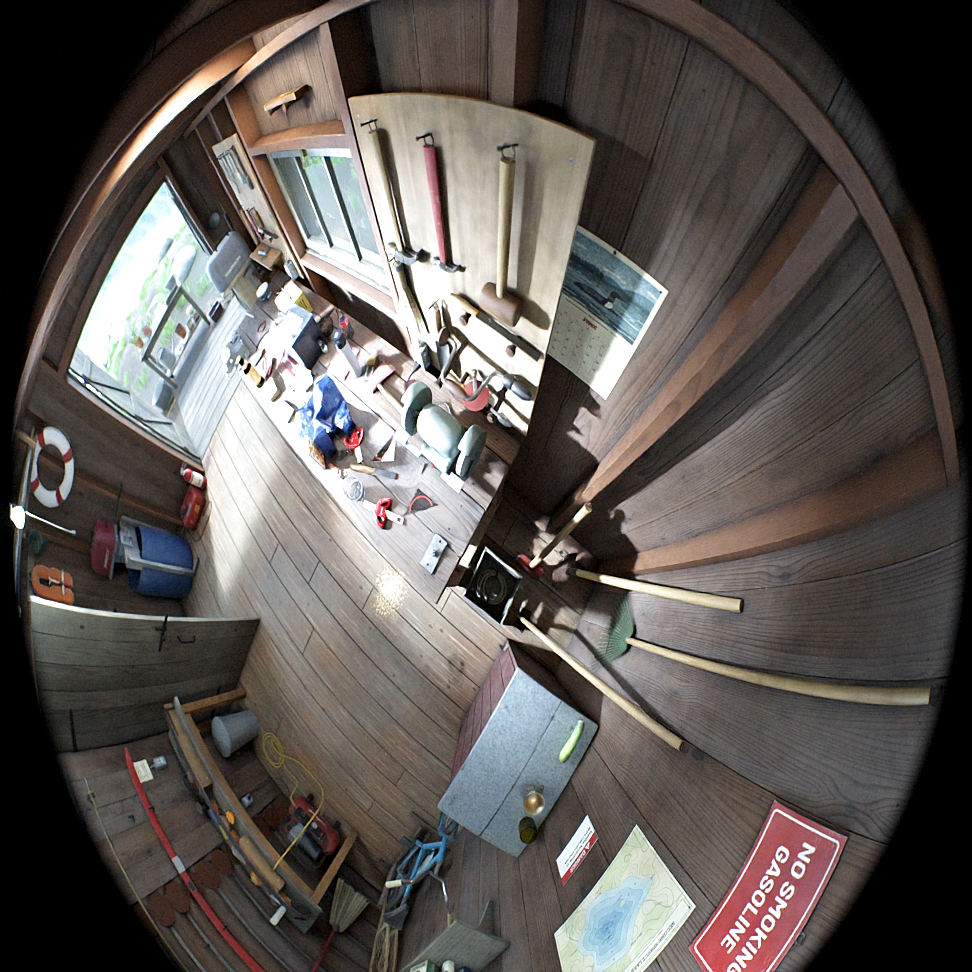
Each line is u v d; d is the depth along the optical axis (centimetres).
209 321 253.7
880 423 16.1
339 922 86.1
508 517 206.2
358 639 185.4
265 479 209.1
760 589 53.4
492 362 88.0
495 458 119.9
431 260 67.5
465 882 102.0
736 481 61.3
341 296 147.8
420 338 106.0
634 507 113.1
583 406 91.2
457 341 91.5
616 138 29.6
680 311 45.3
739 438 52.6
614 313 57.7
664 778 54.2
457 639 188.0
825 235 11.2
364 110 36.1
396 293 93.2
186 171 68.3
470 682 181.8
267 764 154.7
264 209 89.3
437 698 178.7
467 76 31.6
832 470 32.0
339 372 127.7
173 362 220.1
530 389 85.6
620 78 21.3
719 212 26.7
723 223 27.4
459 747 135.8
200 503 195.1
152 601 136.4
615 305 55.9
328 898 99.4
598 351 69.6
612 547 161.8
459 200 47.8
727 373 45.4
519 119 29.1
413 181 48.7
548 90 28.7
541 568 193.2
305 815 131.0
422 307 88.2
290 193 85.9
